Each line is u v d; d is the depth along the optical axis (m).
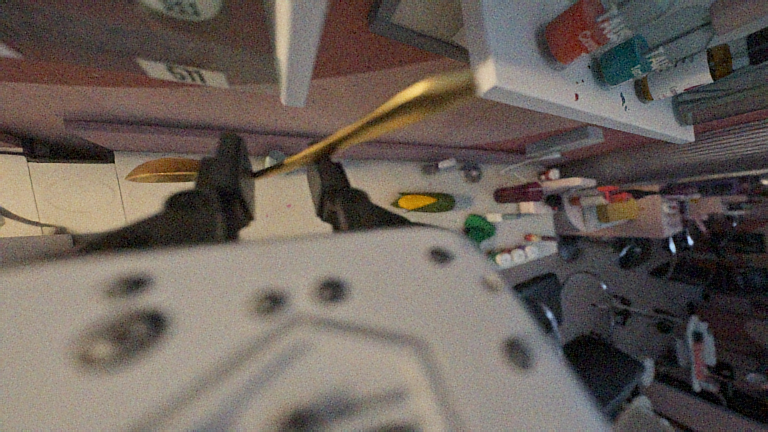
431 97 0.050
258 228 0.345
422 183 0.497
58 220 0.254
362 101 0.248
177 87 0.194
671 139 0.244
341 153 0.379
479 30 0.099
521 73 0.106
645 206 1.132
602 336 2.718
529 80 0.109
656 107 0.204
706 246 4.204
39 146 0.263
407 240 0.051
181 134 0.254
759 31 0.133
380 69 0.196
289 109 0.250
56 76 0.168
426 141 0.414
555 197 0.630
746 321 3.959
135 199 0.284
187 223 0.053
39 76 0.167
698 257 4.161
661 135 0.221
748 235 3.590
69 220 0.258
